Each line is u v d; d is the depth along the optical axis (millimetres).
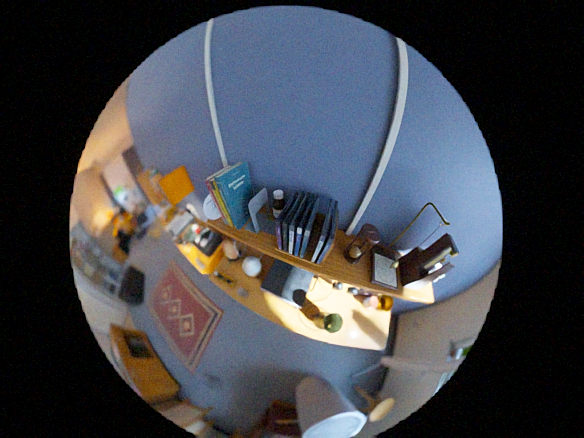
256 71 109
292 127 217
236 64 86
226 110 212
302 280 613
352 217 336
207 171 464
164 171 725
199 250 824
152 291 1019
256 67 99
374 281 249
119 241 1028
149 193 1149
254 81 134
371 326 442
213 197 315
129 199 2051
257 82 136
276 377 625
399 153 142
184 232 1007
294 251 332
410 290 212
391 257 291
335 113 155
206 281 1360
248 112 210
